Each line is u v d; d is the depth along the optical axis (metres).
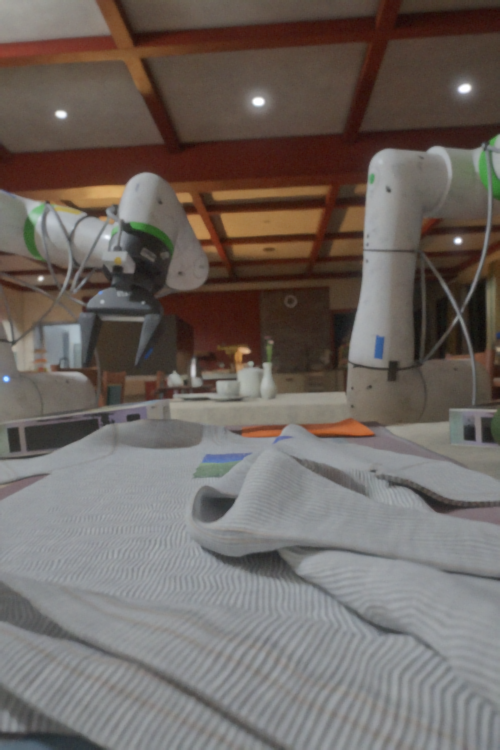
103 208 6.180
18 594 0.172
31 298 10.991
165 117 3.914
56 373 1.088
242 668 0.122
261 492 0.227
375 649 0.128
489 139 4.365
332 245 8.331
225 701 0.114
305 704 0.114
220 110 3.995
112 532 0.274
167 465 0.480
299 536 0.199
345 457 0.396
